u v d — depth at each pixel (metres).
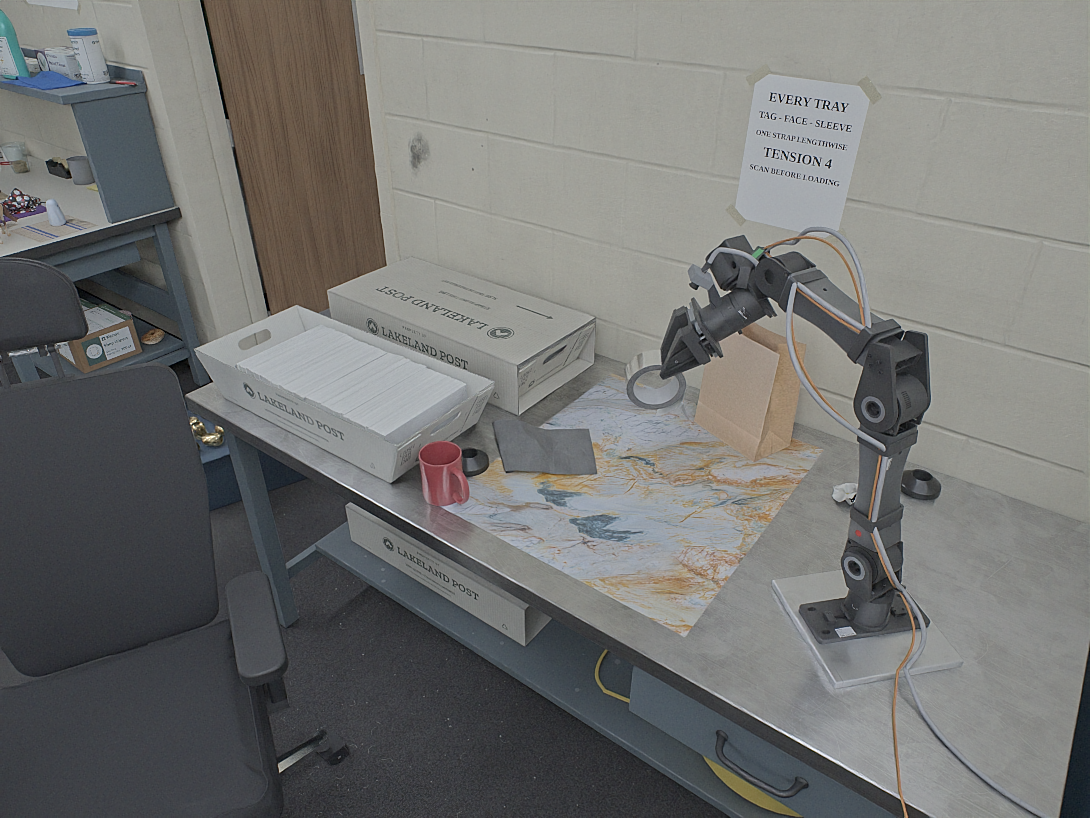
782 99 1.426
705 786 1.586
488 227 2.021
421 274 2.059
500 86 1.799
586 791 1.810
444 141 1.981
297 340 1.791
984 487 1.520
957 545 1.367
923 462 1.575
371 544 2.143
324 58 3.084
